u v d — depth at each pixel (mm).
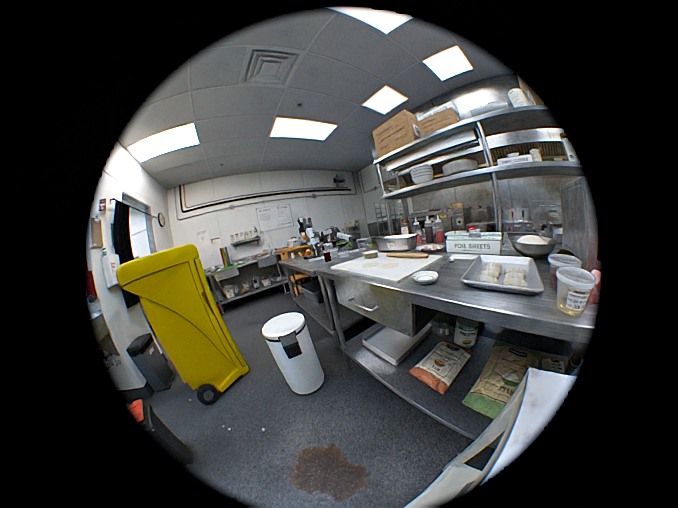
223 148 2075
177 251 846
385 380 787
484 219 2490
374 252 965
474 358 718
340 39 638
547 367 327
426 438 527
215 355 1036
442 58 727
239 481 272
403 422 673
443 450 417
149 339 898
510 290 286
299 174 4157
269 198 3791
